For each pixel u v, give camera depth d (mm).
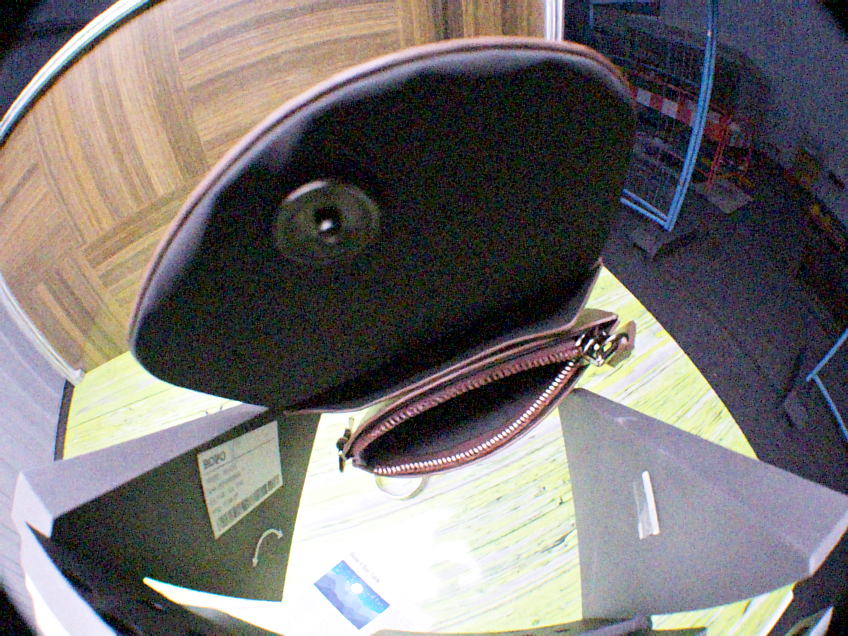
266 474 68
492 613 283
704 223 2109
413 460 99
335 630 268
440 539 357
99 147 289
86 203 333
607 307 588
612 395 468
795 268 1723
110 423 454
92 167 302
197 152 412
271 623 264
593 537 64
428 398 74
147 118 318
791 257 1833
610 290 618
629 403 455
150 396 504
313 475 419
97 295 457
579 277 82
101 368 554
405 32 408
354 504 391
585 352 75
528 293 71
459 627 273
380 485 407
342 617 283
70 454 381
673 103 2203
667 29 3367
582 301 74
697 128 1199
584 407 83
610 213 52
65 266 367
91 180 315
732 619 158
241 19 285
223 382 54
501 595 299
